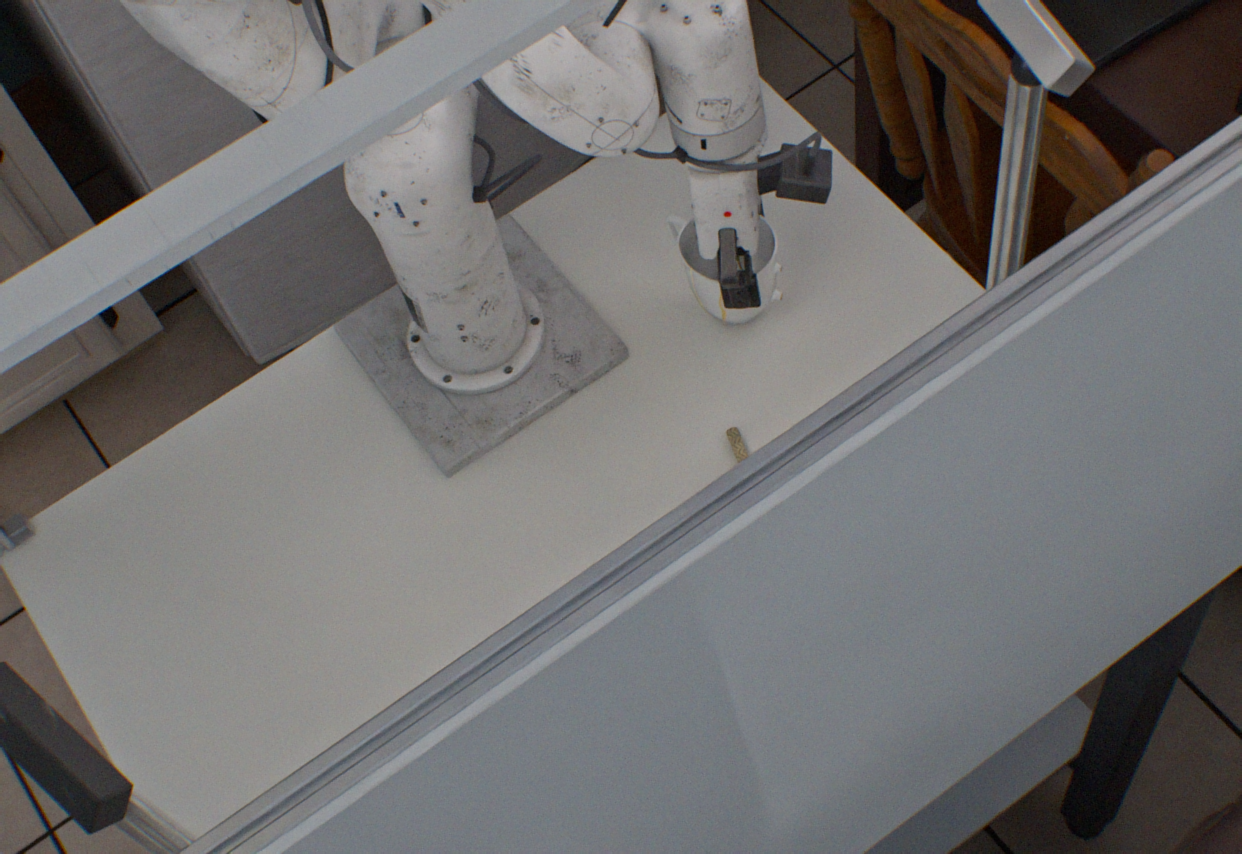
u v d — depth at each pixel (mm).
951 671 1068
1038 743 1876
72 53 1885
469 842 784
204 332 2593
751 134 1314
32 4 1897
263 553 1481
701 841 1007
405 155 1256
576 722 757
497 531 1461
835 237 1563
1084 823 1991
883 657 961
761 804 1027
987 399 773
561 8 850
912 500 809
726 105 1275
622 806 876
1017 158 1222
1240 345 941
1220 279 845
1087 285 748
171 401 2539
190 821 1369
